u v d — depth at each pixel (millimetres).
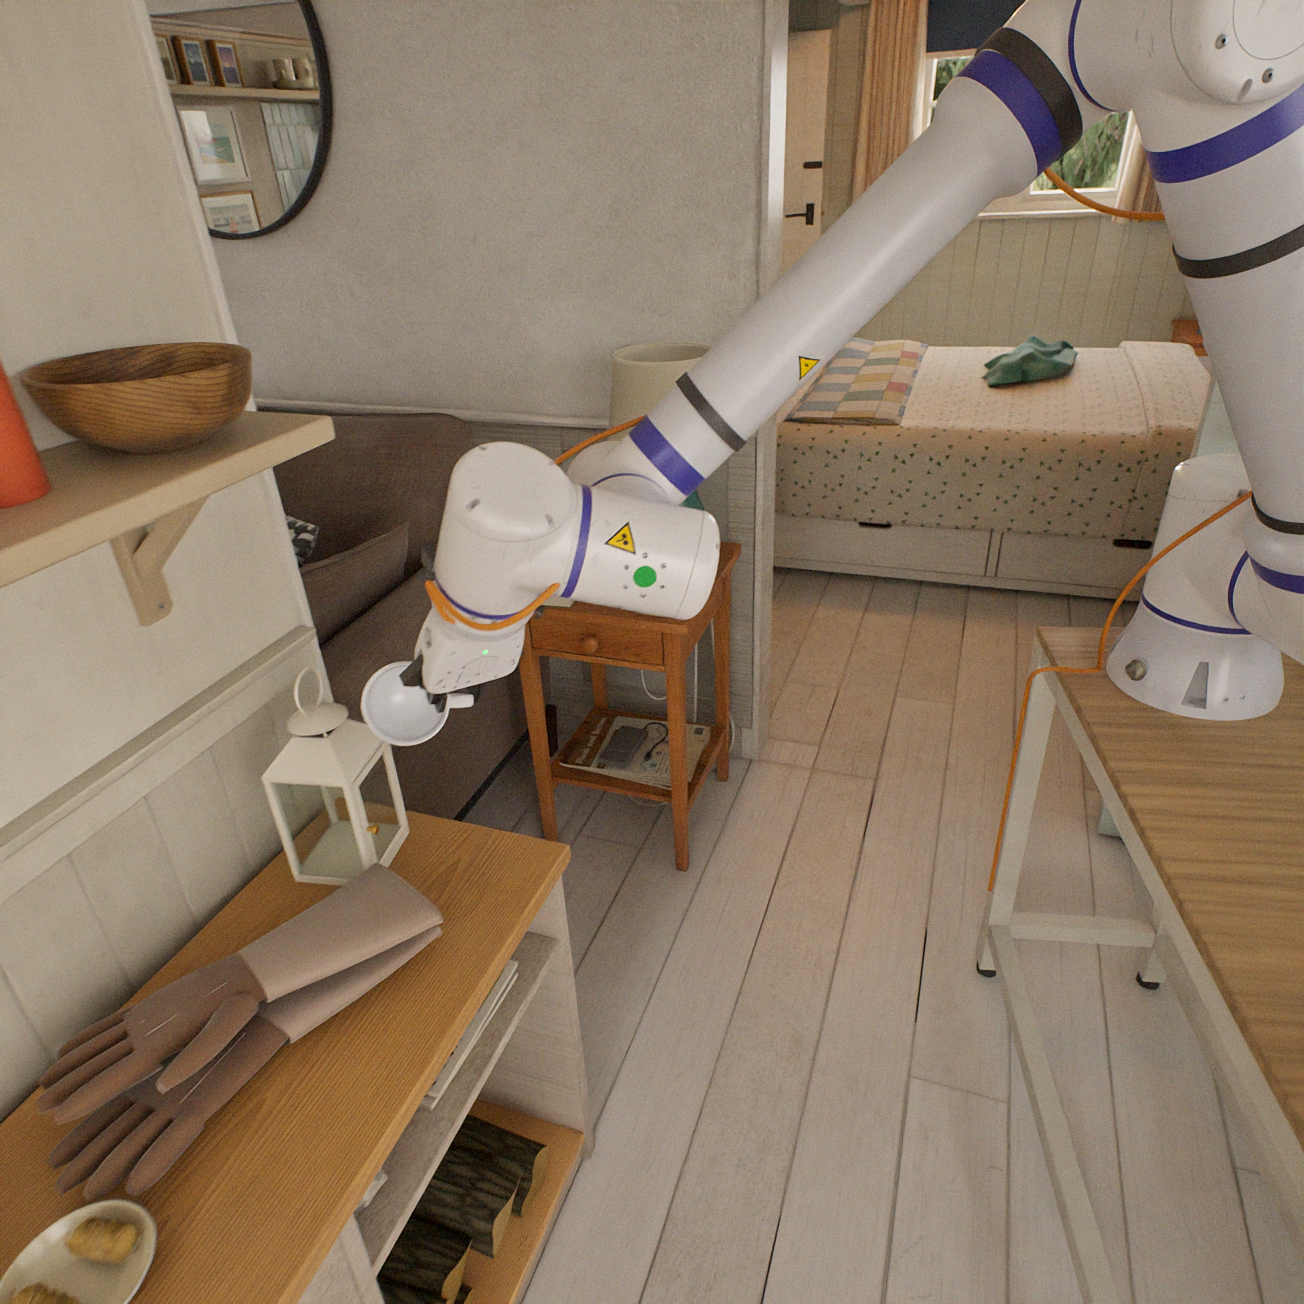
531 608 760
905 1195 1365
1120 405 3061
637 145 1714
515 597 786
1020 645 2767
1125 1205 1342
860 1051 1576
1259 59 618
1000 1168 1394
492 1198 1217
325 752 1020
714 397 845
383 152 1884
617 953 1788
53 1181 800
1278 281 721
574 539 744
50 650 861
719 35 1587
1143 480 2709
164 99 889
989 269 4768
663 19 1604
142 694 964
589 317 1904
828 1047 1585
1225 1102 1474
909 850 2005
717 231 1739
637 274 1828
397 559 1719
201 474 760
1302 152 668
